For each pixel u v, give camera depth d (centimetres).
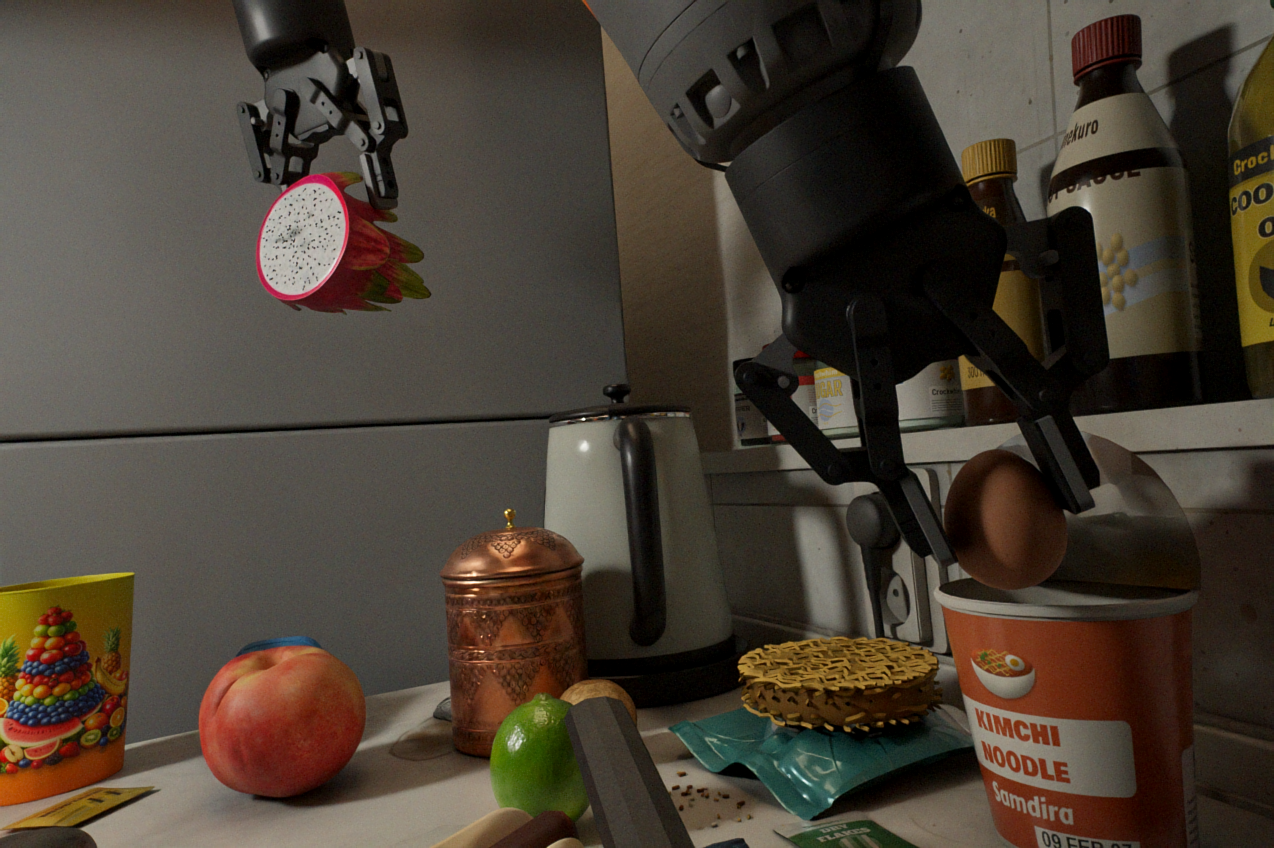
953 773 47.2
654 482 60.1
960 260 32.5
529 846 30.6
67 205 73.5
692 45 30.3
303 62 66.0
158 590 74.0
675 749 53.8
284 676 49.9
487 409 86.8
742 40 29.5
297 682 49.7
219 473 76.5
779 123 31.3
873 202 30.2
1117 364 50.6
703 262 108.3
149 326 75.1
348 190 82.8
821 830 40.3
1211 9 55.1
